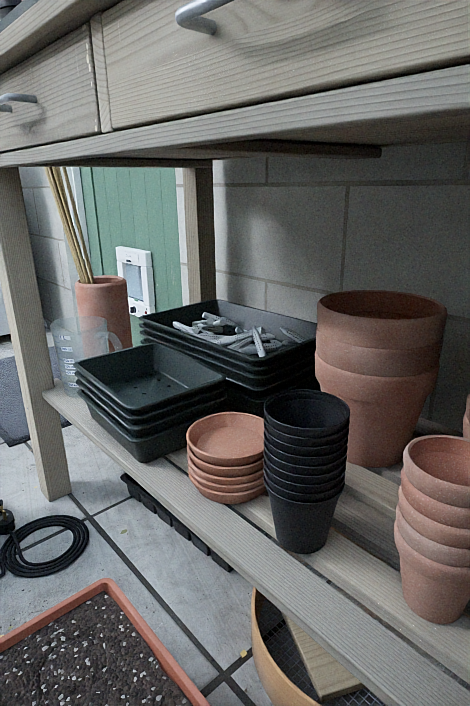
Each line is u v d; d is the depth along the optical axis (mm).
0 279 902
